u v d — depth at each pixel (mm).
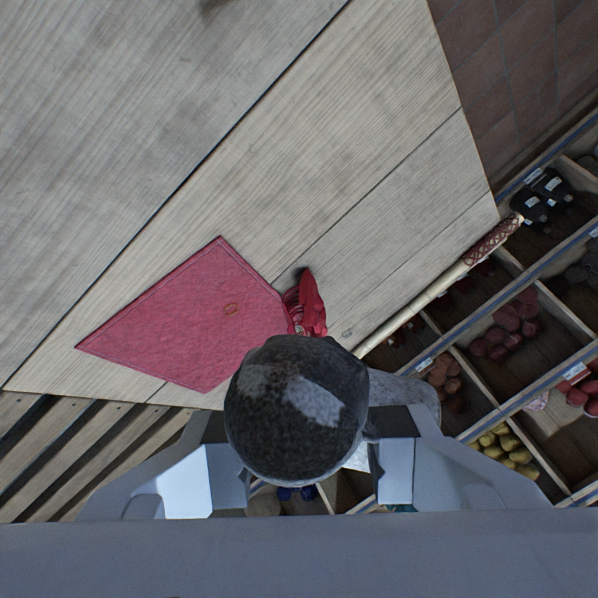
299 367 78
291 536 56
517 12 1474
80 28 283
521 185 2039
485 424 1829
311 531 57
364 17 369
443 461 86
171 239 452
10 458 607
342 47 380
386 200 575
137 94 329
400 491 97
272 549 54
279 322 669
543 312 2159
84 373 546
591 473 1887
